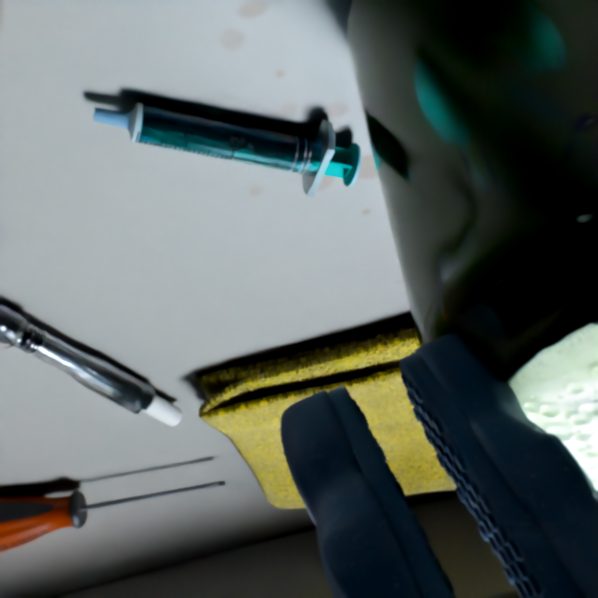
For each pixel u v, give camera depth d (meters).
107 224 0.286
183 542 0.500
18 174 0.265
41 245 0.291
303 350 0.359
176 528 0.484
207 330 0.340
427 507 0.490
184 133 0.246
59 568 0.506
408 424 0.398
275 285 0.323
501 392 0.133
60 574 0.513
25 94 0.243
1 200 0.273
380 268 0.322
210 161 0.269
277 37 0.237
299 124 0.262
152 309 0.325
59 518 0.414
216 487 0.450
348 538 0.117
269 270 0.315
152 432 0.398
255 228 0.296
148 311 0.326
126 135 0.258
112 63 0.238
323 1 0.230
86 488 0.433
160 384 0.367
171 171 0.271
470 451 0.123
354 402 0.147
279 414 0.366
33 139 0.255
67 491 0.433
